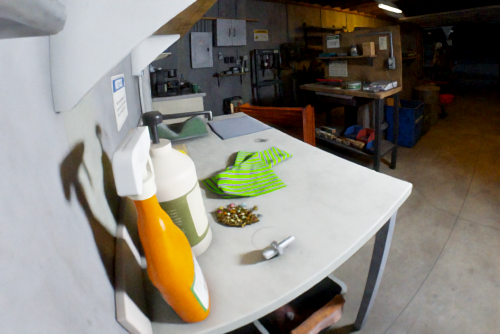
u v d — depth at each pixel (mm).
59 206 84
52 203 76
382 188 438
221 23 3456
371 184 463
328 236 307
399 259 809
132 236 219
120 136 405
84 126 198
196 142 782
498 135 1965
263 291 191
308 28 4815
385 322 427
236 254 263
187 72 3295
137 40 189
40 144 87
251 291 189
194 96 2047
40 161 80
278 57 4130
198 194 288
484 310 264
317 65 4661
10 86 60
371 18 6828
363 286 678
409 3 5263
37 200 58
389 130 2510
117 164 129
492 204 954
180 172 263
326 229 327
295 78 4322
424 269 680
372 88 1768
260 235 316
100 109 286
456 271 576
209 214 366
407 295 548
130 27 184
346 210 378
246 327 453
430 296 492
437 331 282
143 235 138
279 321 432
